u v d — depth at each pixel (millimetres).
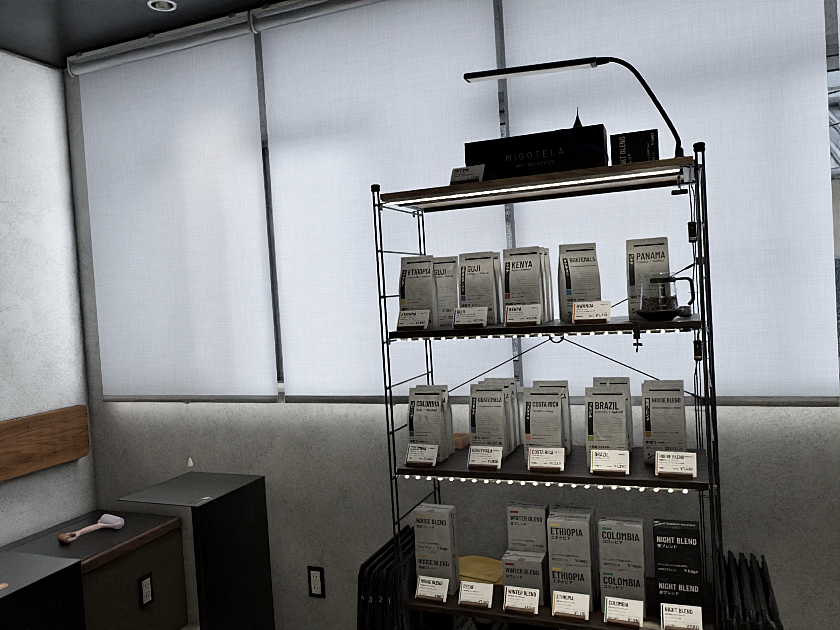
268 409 2637
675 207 1979
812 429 1938
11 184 2696
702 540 1956
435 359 2288
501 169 1847
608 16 2021
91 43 2675
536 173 1813
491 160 1855
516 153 1830
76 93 2925
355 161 2361
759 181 1893
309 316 2464
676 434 1774
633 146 1814
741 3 1886
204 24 2517
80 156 2936
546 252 1975
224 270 2596
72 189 2963
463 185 1806
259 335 2551
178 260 2677
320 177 2417
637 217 2020
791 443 1960
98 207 2820
